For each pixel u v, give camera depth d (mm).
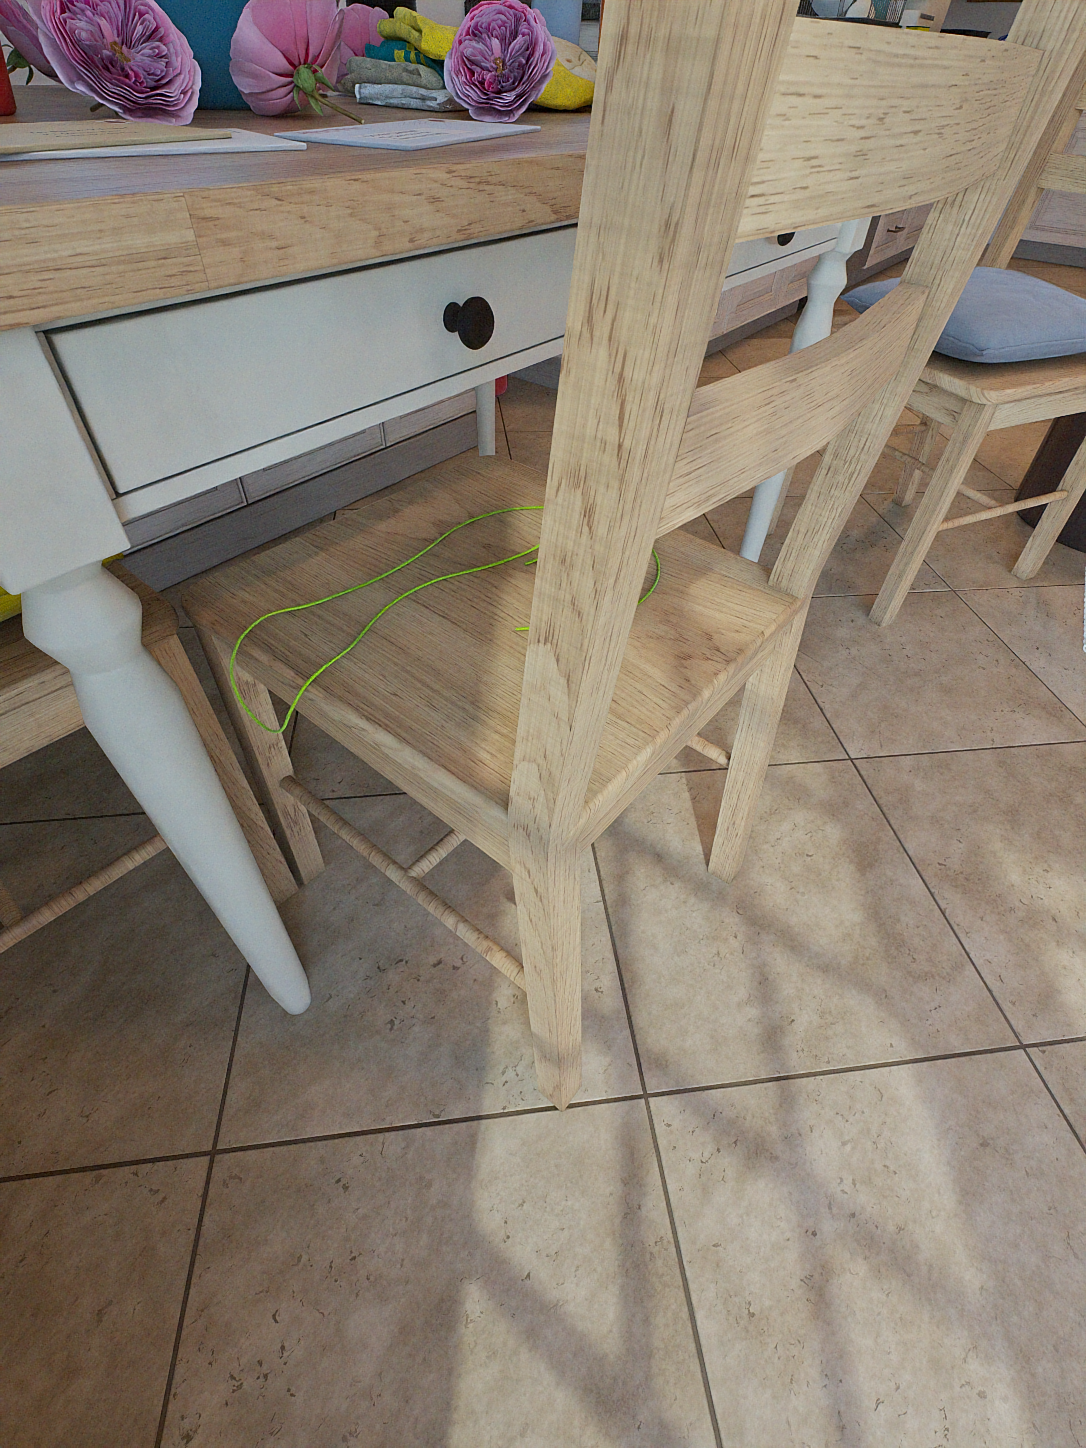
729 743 1124
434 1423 557
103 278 294
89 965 822
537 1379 578
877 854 974
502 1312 608
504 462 814
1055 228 3945
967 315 1086
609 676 330
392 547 667
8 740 541
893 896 926
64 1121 703
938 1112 736
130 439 367
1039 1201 680
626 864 949
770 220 220
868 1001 821
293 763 1062
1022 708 1208
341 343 441
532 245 534
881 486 1831
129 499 382
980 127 301
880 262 3693
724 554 675
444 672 535
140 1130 700
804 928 887
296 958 727
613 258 193
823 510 566
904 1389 580
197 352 373
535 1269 630
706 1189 679
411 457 1752
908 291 430
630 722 500
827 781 1071
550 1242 645
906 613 1408
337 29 568
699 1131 715
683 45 156
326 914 880
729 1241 649
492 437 1706
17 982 804
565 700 322
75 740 1082
